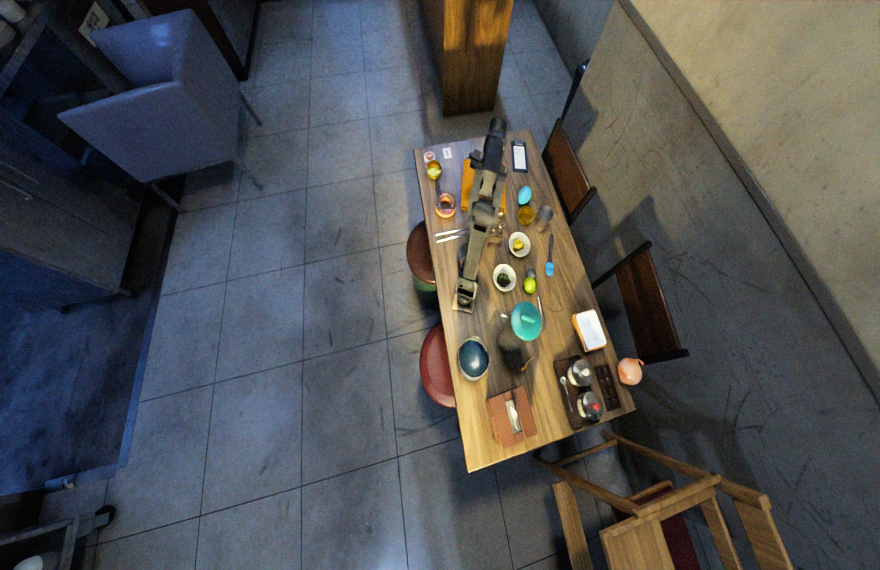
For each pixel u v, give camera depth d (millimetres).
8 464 1277
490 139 699
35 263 1160
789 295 668
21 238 1112
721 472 907
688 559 852
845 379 584
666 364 1081
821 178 583
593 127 1307
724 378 860
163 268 1695
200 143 1521
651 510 734
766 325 727
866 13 482
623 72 1084
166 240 1765
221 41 2073
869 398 549
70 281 1317
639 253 947
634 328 981
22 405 1375
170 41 1496
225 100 1648
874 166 504
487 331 919
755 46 663
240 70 2276
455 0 1625
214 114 1502
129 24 1432
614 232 1271
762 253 714
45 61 1391
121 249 1547
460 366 801
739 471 847
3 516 1102
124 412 1398
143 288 1644
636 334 972
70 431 1350
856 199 534
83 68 1470
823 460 638
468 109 2289
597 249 1412
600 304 1451
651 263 896
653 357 891
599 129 1269
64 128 1413
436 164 1149
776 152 656
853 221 543
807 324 640
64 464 1297
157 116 1335
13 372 1429
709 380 911
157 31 1464
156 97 1275
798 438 684
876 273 520
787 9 593
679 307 989
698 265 897
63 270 1260
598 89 1236
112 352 1501
